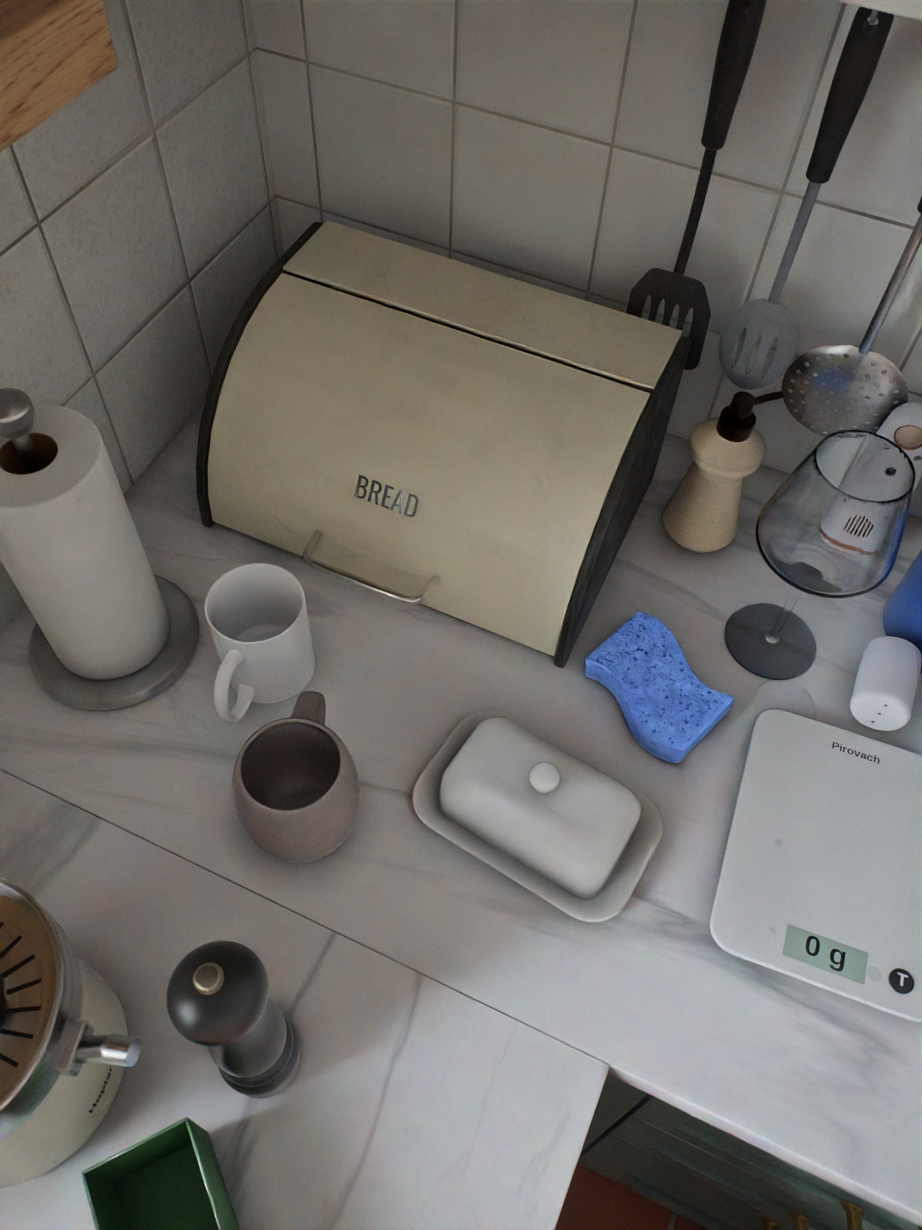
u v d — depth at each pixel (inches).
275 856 28.50
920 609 33.16
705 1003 27.86
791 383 33.65
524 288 34.83
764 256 33.46
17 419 24.87
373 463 32.92
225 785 31.17
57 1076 21.29
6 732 31.95
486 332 33.36
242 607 32.96
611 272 36.50
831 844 30.04
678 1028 27.45
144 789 30.98
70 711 32.48
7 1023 21.47
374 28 33.20
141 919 28.63
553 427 31.68
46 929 22.60
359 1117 25.85
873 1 15.43
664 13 29.02
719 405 39.02
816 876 29.43
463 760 29.42
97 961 27.90
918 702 33.94
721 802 31.48
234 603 32.50
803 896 29.06
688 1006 27.80
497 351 33.06
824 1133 26.05
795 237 29.87
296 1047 25.47
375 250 35.78
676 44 29.52
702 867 30.19
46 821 30.25
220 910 28.87
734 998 27.97
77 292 31.66
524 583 32.47
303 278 36.76
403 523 33.20
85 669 32.11
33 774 31.13
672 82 30.41
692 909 29.42
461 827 30.34
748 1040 27.33
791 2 27.42
